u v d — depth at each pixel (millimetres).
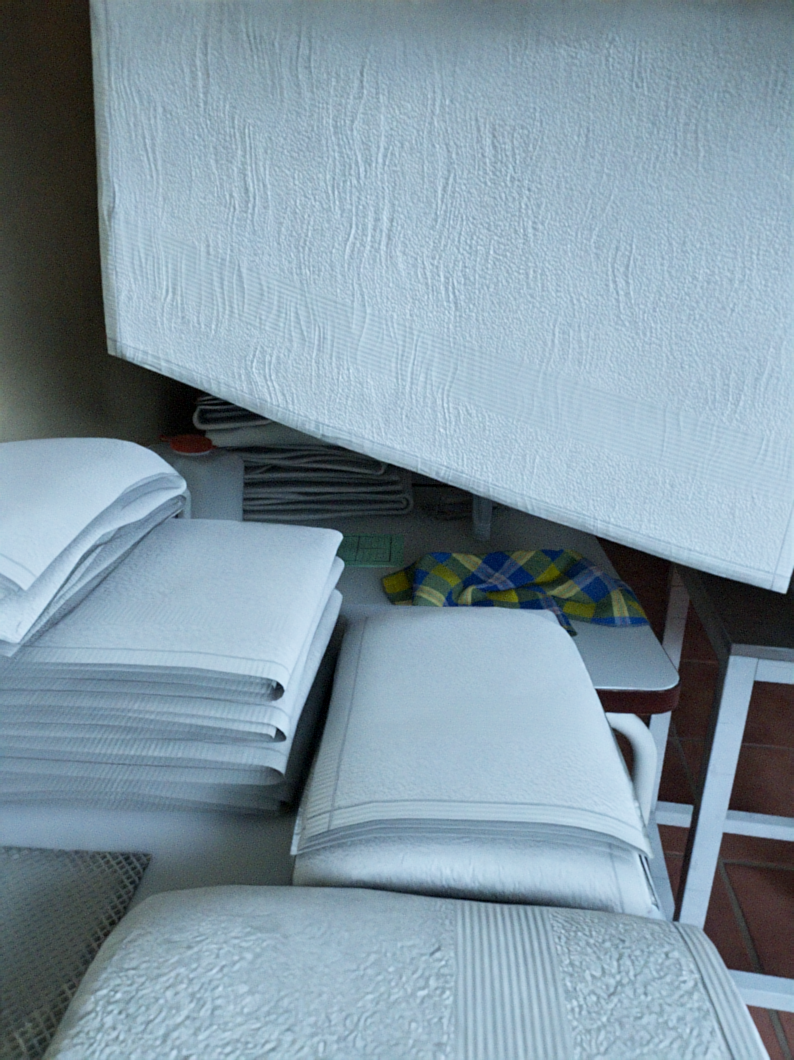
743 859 1525
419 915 301
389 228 493
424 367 520
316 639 529
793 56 418
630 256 471
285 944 283
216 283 527
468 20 447
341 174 487
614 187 460
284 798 419
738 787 1736
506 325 500
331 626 564
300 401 541
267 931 290
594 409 506
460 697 441
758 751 1866
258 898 311
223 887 321
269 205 502
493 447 528
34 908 358
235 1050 243
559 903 338
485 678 461
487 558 983
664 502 515
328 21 459
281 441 1180
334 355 526
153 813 424
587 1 430
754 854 1538
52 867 382
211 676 407
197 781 411
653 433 503
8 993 316
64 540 433
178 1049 243
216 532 576
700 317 473
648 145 449
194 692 404
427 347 516
